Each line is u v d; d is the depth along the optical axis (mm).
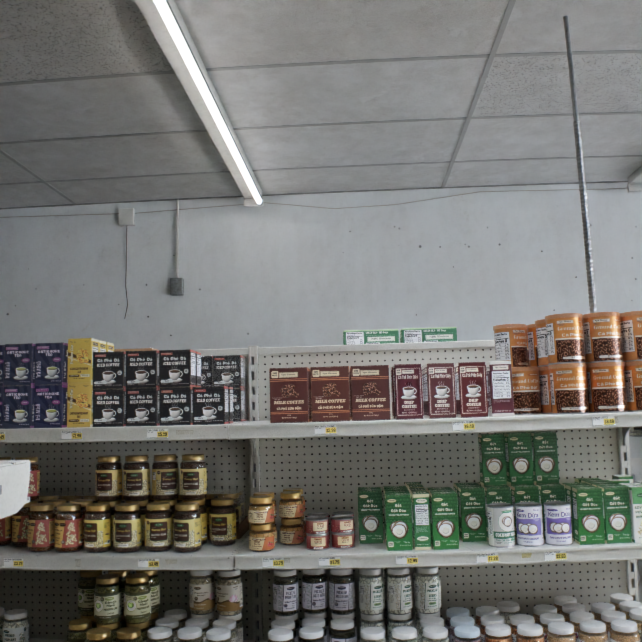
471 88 2981
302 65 2737
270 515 1876
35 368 1893
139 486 1975
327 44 2581
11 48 2513
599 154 3822
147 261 4416
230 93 2969
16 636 2016
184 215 4444
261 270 4368
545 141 3612
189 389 1869
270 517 1875
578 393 1805
